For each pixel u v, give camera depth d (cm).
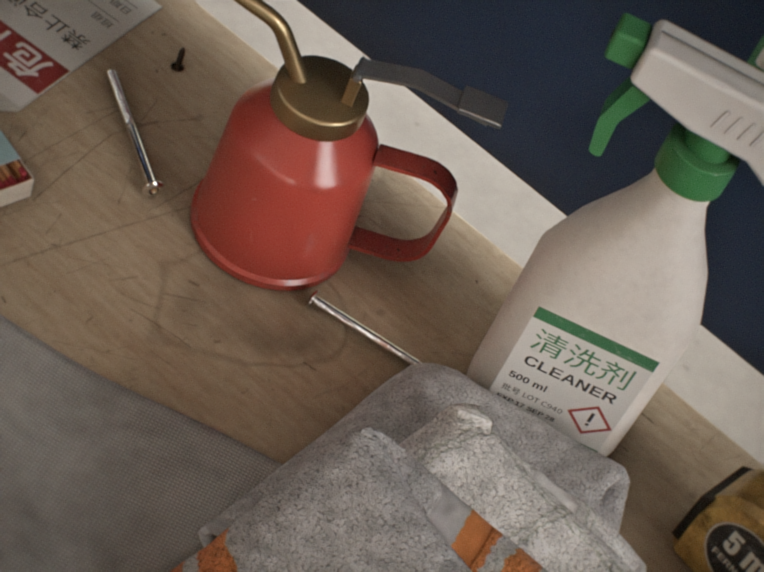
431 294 93.8
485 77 94.6
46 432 81.5
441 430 79.6
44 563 77.2
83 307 86.6
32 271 87.1
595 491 83.4
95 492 80.3
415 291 93.6
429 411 84.2
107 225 90.3
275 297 90.6
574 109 91.9
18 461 80.1
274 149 85.3
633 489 89.7
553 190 95.7
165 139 95.1
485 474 78.6
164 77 98.0
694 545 86.3
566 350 83.5
